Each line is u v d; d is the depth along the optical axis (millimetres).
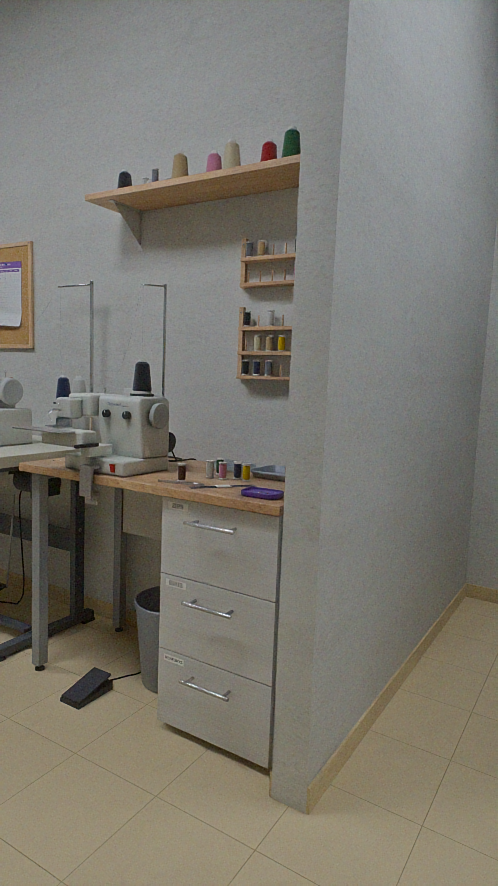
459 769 1675
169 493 1680
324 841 1397
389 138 1531
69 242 2538
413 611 2199
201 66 2111
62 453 2235
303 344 1377
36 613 2091
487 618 2758
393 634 2001
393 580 1944
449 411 2390
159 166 2247
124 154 2334
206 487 1695
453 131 2028
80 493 1855
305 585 1426
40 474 2030
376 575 1788
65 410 1908
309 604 1424
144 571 2459
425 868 1336
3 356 2840
